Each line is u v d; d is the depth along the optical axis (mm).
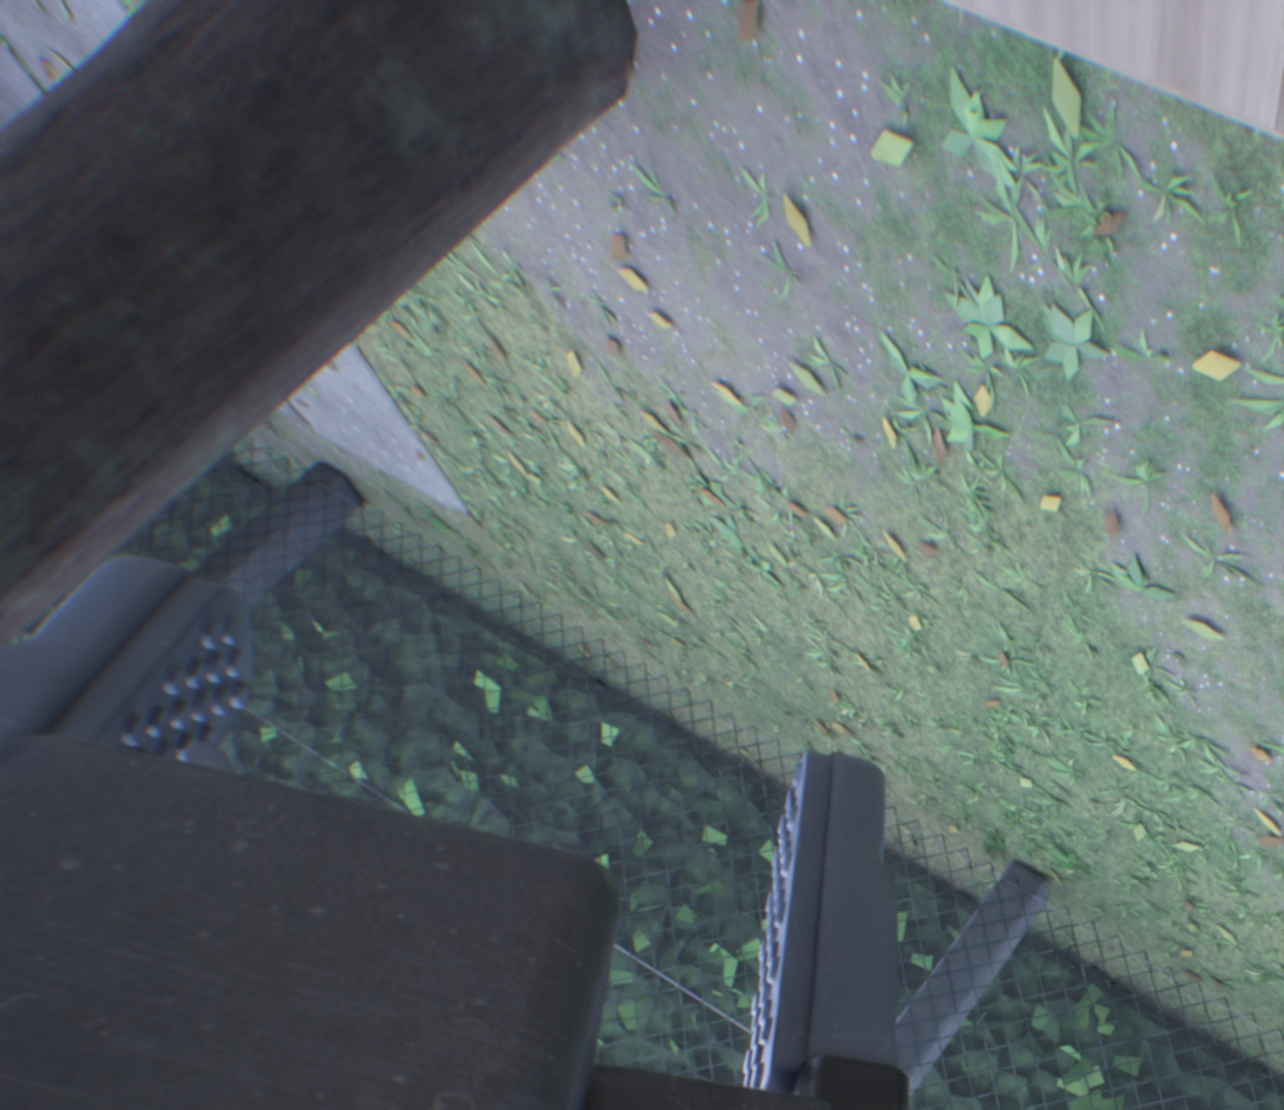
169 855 57
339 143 1021
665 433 1830
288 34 983
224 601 115
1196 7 164
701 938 2784
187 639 109
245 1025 53
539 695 3083
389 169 1060
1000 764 2154
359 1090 53
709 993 2771
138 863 56
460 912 62
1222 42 166
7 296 904
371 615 3176
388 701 3072
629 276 1533
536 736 3035
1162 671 1611
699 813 2953
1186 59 171
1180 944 2401
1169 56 172
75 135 933
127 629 105
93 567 1051
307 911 58
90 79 947
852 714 2351
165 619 108
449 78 1063
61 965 51
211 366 1016
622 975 2754
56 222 919
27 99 2120
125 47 962
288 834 60
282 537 2839
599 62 1177
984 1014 2730
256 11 979
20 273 906
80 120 935
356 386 2376
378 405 2395
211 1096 50
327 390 2484
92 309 938
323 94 1006
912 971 2768
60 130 930
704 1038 2728
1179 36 169
